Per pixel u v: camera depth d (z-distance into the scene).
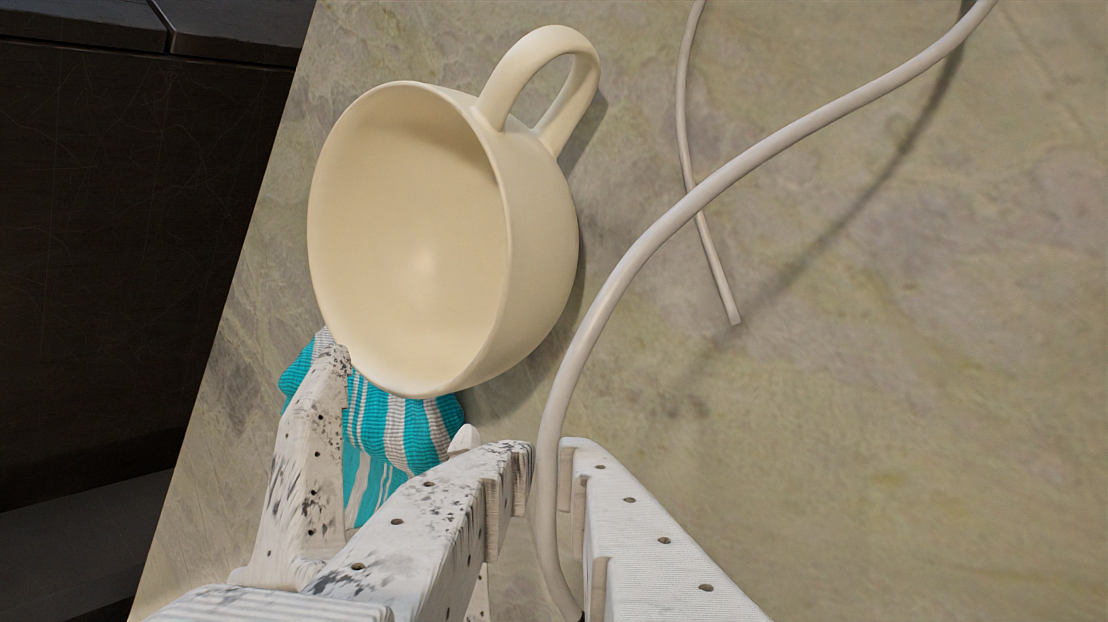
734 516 0.273
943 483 0.225
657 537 0.098
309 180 0.429
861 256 0.233
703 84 0.261
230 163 0.654
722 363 0.269
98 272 0.649
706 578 0.090
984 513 0.218
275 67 0.623
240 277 0.496
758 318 0.258
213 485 0.560
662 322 0.283
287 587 0.193
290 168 0.441
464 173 0.323
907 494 0.232
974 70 0.207
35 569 0.750
